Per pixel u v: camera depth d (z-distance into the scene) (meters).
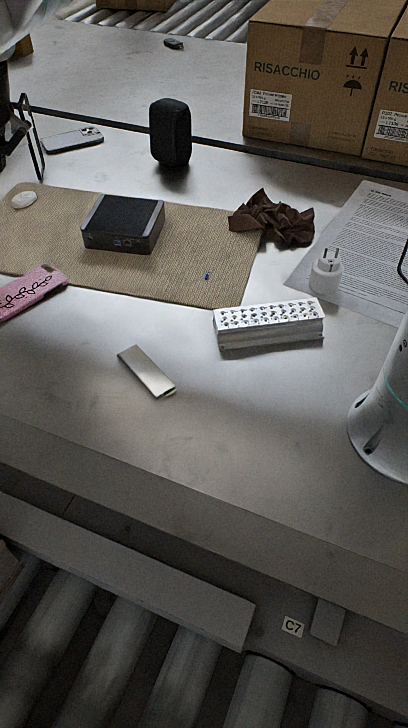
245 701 0.700
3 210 1.030
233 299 0.843
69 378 0.740
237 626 0.679
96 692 0.706
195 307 0.837
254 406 0.702
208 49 1.656
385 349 0.770
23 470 0.650
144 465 0.644
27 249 0.941
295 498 0.611
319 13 1.068
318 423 0.682
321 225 0.988
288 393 0.717
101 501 0.620
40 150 1.131
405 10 1.076
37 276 0.875
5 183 1.108
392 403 0.571
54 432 0.678
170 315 0.825
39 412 0.700
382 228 0.978
